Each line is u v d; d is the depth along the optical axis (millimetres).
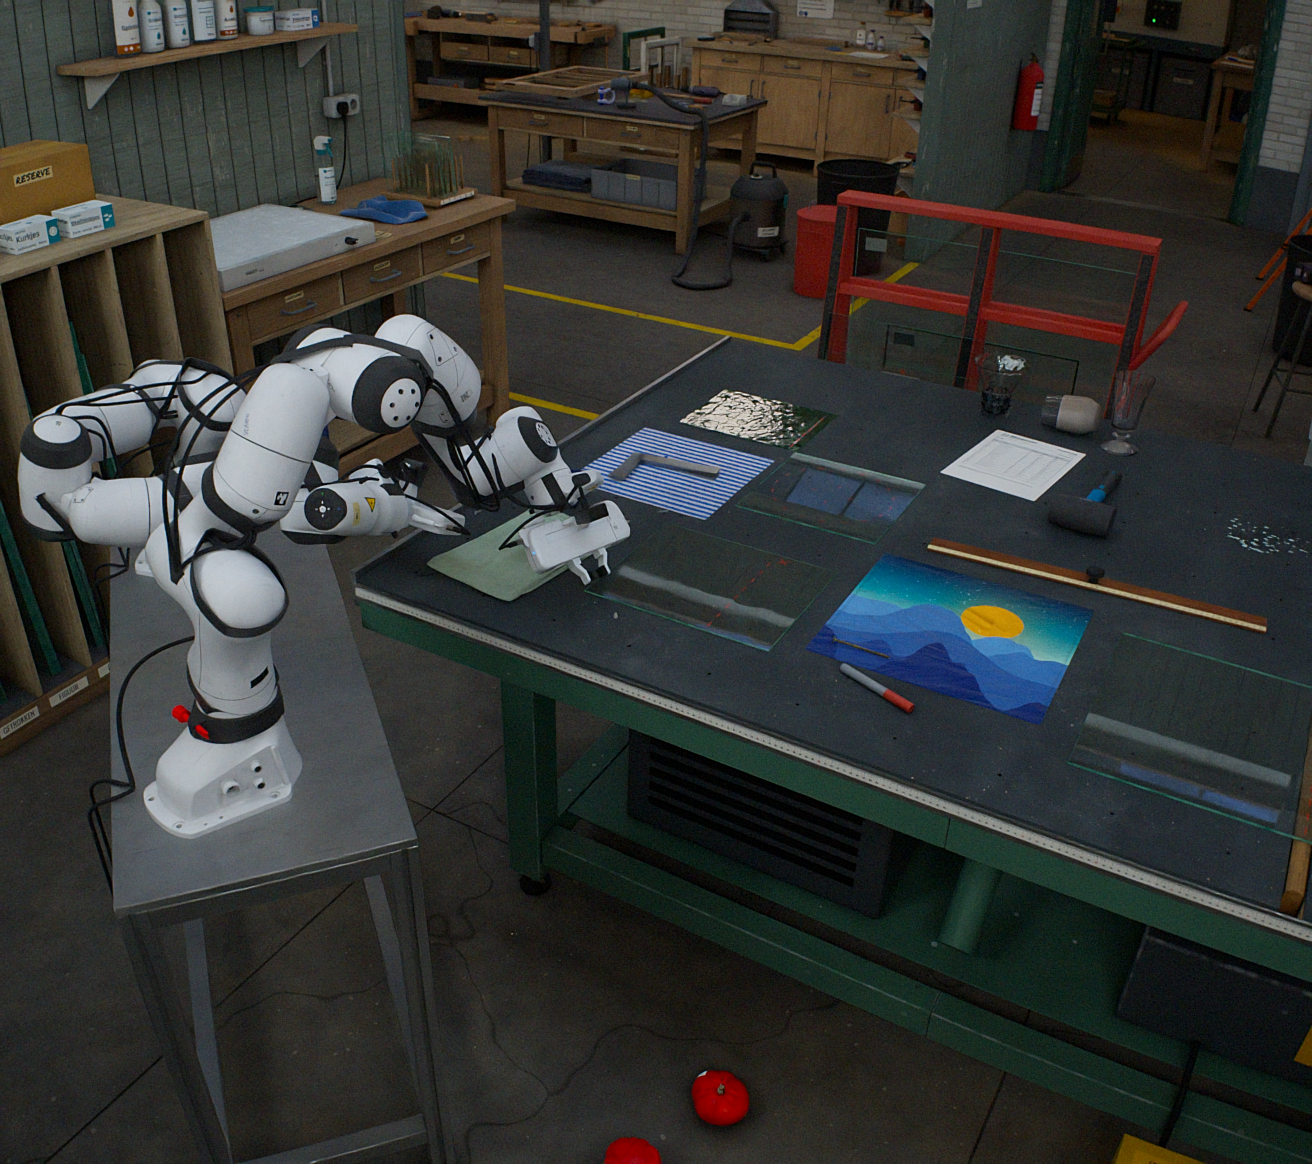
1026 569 2165
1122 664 1919
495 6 10266
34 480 1765
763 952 2291
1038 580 2144
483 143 9723
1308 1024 1909
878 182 6414
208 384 2013
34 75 3219
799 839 2317
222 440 2059
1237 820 1599
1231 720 1795
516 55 9728
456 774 2933
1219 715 1805
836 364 3078
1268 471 2575
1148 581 2150
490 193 8215
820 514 2343
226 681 1582
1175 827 1586
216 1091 1992
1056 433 2720
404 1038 2105
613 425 2708
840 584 2117
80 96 3383
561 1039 2275
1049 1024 2323
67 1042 2214
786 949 2256
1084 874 1586
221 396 2005
